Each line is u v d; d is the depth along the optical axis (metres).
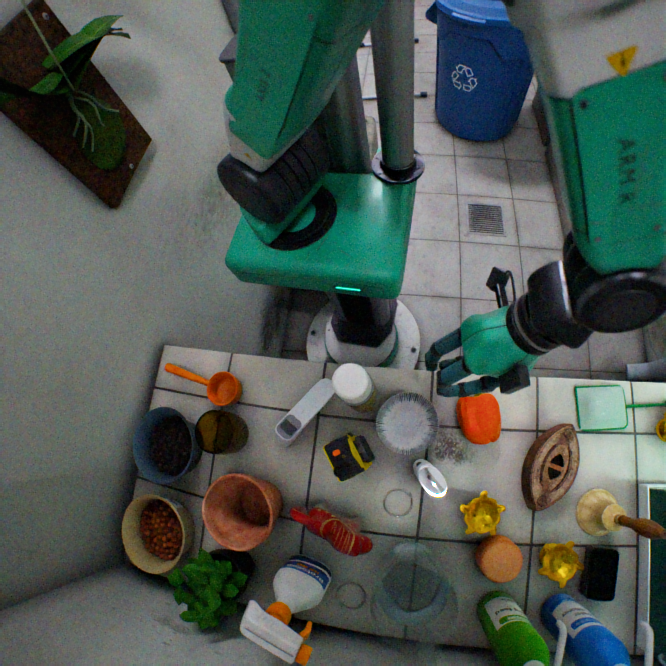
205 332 0.894
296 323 1.526
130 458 0.611
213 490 0.491
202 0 0.662
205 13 0.684
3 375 0.365
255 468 0.583
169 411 0.591
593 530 0.445
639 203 0.140
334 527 0.441
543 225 1.507
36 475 0.407
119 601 0.436
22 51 0.318
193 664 0.342
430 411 0.553
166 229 0.695
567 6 0.088
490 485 0.514
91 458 0.513
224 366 0.661
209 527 0.460
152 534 0.540
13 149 0.349
